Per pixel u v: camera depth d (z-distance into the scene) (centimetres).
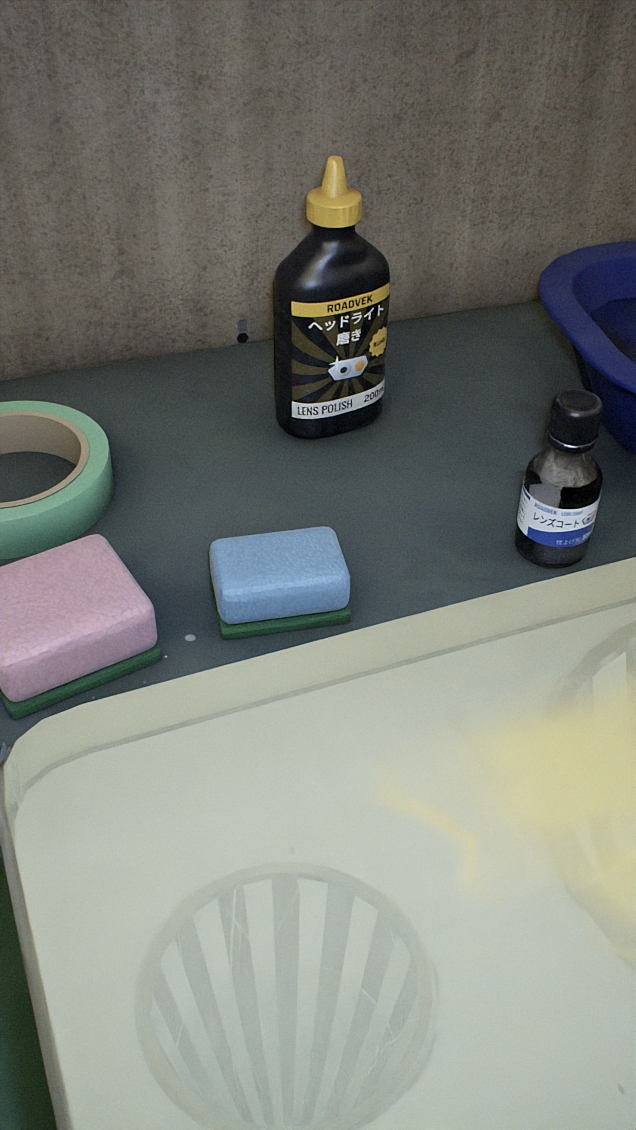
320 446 61.2
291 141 62.6
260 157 62.6
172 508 57.0
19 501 53.4
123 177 61.0
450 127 64.9
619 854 23.4
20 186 59.5
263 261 66.9
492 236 70.6
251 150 62.2
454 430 62.5
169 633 50.2
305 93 61.0
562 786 24.7
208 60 58.3
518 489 58.5
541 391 65.7
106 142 59.4
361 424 62.2
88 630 45.6
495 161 67.2
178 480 58.8
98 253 63.4
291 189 64.4
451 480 59.0
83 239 62.5
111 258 63.8
